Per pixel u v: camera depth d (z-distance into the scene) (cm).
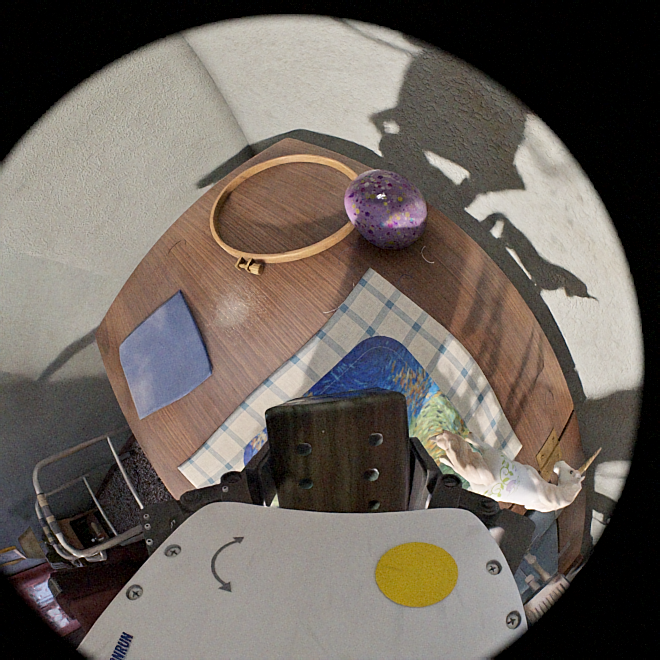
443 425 14.7
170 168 29.5
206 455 19.7
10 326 20.2
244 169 21.4
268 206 19.9
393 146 15.5
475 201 13.5
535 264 11.4
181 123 20.5
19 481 36.7
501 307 13.8
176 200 38.2
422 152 13.4
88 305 40.5
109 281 41.5
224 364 19.7
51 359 38.1
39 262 20.4
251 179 20.9
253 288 19.5
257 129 27.4
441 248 15.5
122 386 23.4
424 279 15.9
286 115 19.8
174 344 21.2
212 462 19.5
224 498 7.5
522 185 6.3
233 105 21.0
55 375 42.3
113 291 44.8
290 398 18.1
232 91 16.3
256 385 18.9
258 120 24.1
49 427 48.8
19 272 16.6
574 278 6.6
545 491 5.3
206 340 20.4
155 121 16.5
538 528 8.7
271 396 18.4
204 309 20.7
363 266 17.3
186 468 20.2
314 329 18.0
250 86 14.1
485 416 13.9
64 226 20.7
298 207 19.1
